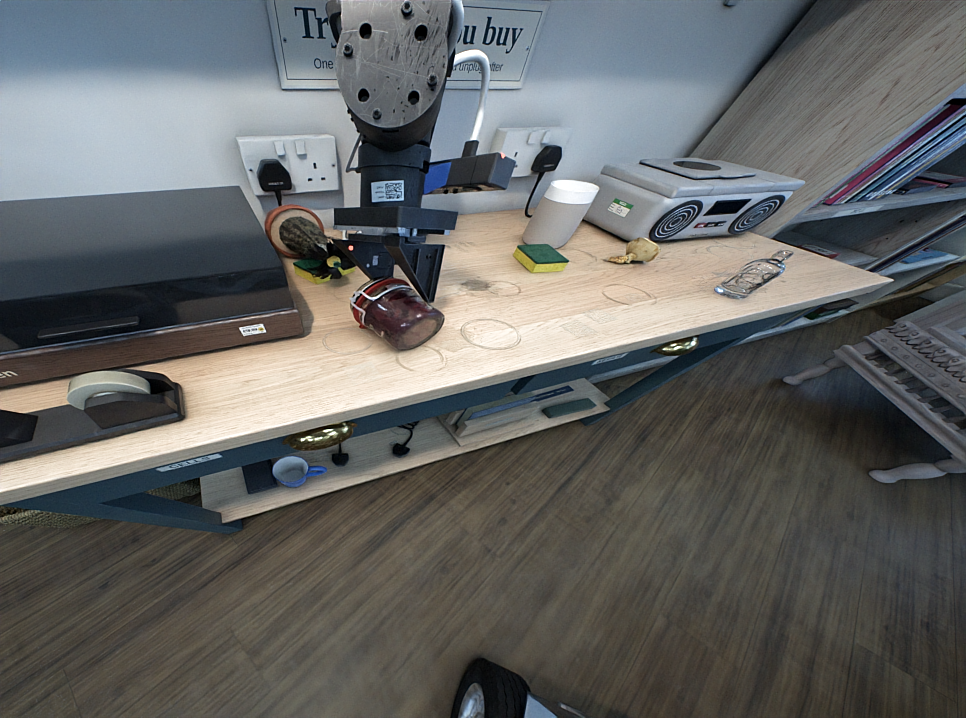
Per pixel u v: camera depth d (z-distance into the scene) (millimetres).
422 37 165
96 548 882
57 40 345
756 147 640
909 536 956
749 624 799
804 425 1237
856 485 1067
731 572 878
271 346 383
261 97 435
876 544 938
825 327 1694
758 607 824
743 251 602
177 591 818
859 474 1096
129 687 696
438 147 563
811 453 1150
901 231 975
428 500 998
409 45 161
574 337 409
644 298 478
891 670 745
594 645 763
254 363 362
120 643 746
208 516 736
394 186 255
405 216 249
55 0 324
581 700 698
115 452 281
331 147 488
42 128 398
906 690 722
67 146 419
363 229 276
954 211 893
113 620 775
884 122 512
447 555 891
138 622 773
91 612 784
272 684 704
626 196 579
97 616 779
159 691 692
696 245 616
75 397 253
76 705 675
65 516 824
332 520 949
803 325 1640
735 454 1139
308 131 485
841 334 1654
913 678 736
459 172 279
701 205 541
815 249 1016
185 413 312
